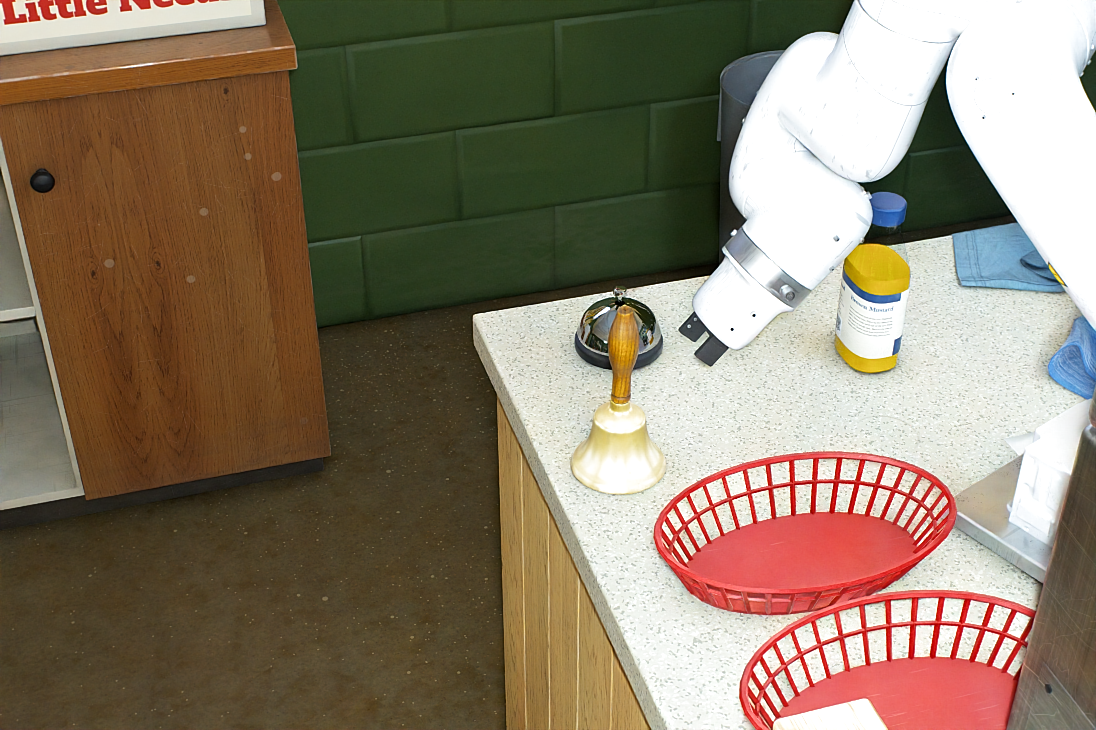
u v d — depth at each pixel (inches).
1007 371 55.37
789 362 55.93
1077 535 30.24
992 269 61.00
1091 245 37.75
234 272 93.20
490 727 88.14
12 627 95.08
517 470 59.31
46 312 91.04
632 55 116.93
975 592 45.88
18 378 109.92
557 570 55.38
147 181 88.19
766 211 47.05
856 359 55.07
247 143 88.66
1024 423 52.80
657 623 44.88
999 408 53.52
